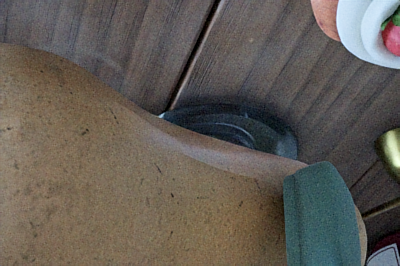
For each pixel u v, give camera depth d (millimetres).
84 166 110
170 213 127
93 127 115
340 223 137
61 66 123
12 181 104
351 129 417
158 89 370
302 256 132
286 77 369
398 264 519
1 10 311
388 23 241
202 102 383
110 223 114
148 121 133
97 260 114
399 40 237
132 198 118
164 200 126
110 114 120
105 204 113
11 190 103
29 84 112
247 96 381
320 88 379
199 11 321
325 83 376
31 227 105
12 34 325
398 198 421
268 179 157
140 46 339
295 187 145
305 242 134
